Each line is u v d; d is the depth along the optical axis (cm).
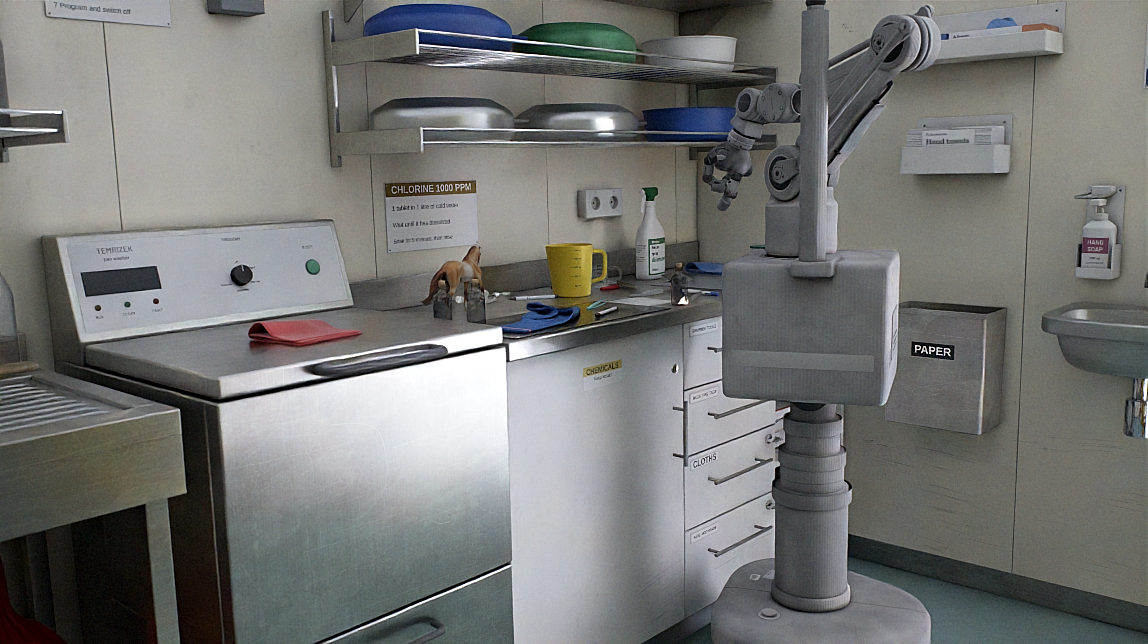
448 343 185.5
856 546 319.4
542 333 208.9
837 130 202.7
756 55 320.9
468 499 192.3
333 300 224.0
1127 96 252.4
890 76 190.6
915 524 305.2
